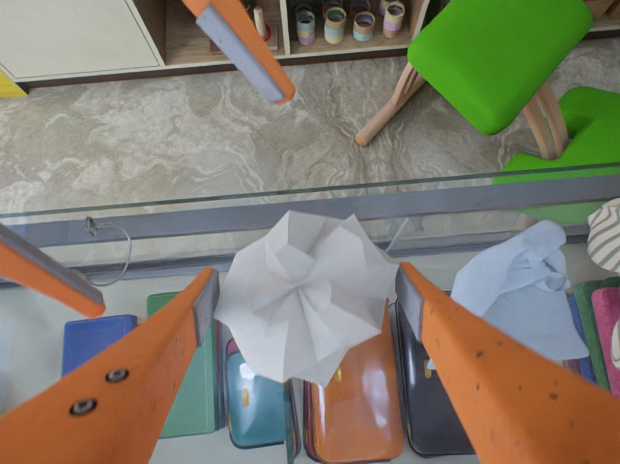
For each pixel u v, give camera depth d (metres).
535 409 0.065
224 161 1.523
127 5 1.275
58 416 0.067
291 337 0.114
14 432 0.064
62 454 0.059
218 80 1.626
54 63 1.482
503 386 0.071
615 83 1.559
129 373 0.078
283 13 1.348
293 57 1.544
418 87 1.540
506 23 1.005
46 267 0.093
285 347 0.113
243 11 0.105
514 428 0.063
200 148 1.542
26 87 1.630
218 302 0.126
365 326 0.113
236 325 0.124
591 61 1.591
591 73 1.575
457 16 0.989
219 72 1.637
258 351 0.118
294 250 0.114
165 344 0.089
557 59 1.030
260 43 0.108
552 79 1.574
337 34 1.495
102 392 0.073
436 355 0.098
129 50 1.450
